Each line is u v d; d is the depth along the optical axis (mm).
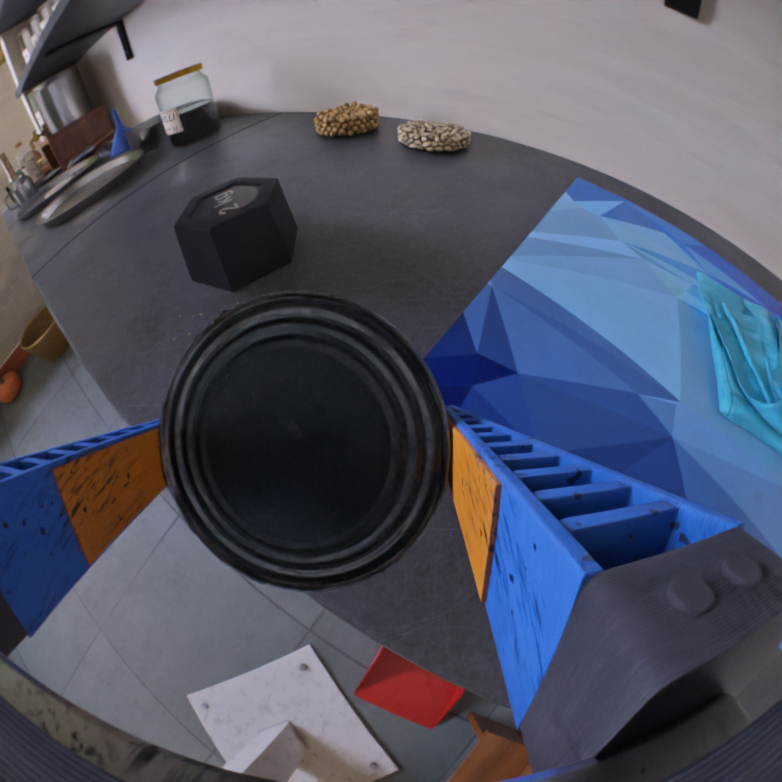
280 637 775
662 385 173
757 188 207
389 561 86
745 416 146
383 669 727
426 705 666
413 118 432
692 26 121
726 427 155
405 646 117
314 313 90
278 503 91
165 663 701
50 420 1154
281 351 91
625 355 185
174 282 239
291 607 822
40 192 553
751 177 205
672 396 169
